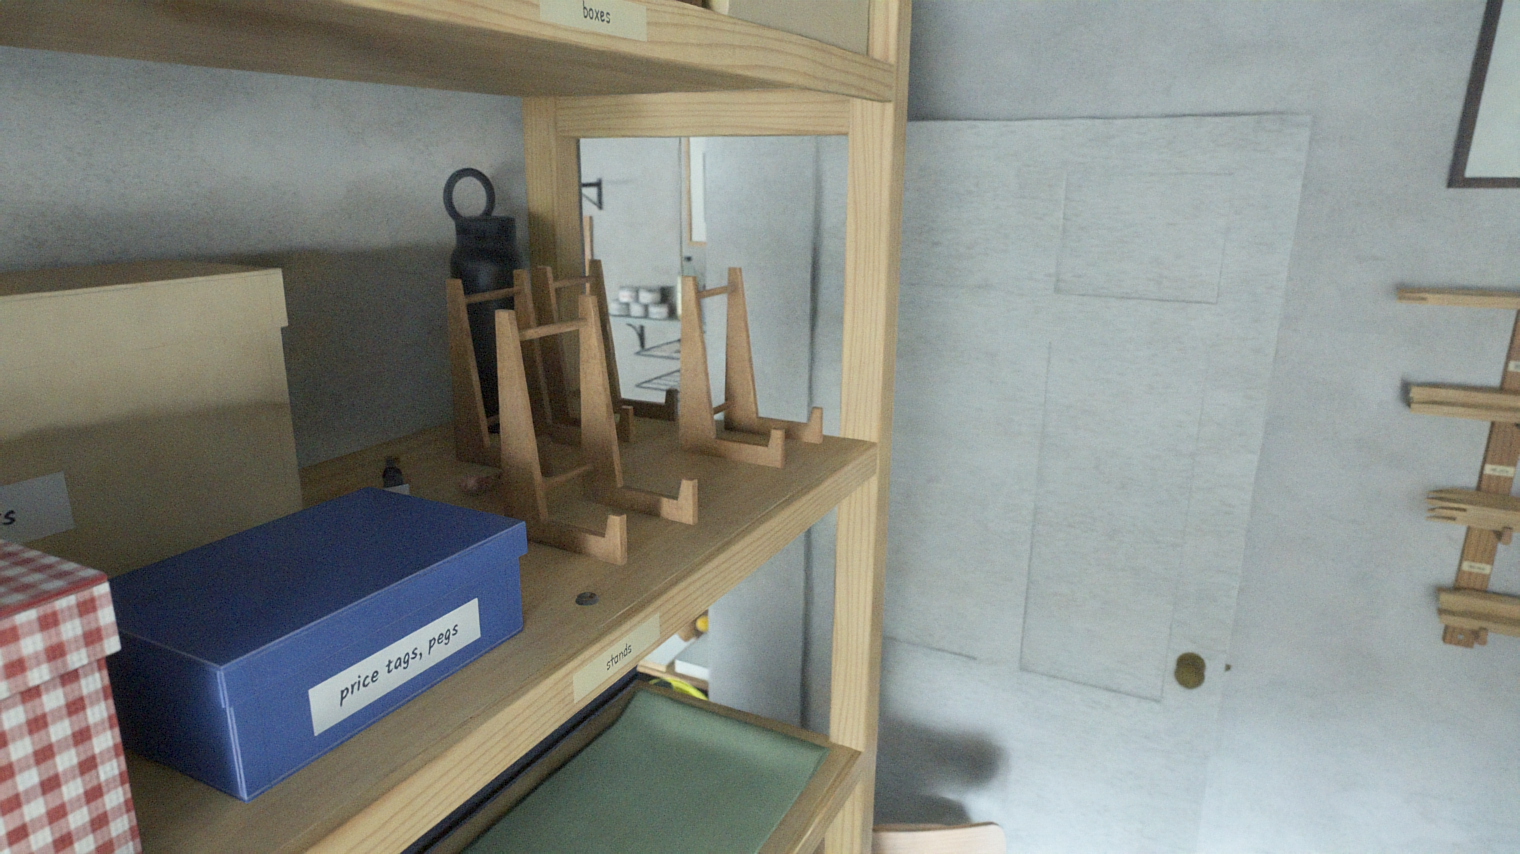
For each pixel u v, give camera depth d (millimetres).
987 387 1864
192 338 600
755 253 2062
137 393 578
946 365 1893
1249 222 1576
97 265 662
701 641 3440
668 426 1012
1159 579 1797
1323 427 1738
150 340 577
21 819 323
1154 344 1691
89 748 340
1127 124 1627
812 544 2171
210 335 611
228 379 630
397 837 428
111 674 440
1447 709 1755
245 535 526
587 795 971
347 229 915
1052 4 1781
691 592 646
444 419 1063
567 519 746
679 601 633
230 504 643
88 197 709
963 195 1797
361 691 461
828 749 1050
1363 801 1861
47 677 320
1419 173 1584
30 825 326
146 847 387
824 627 2161
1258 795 1953
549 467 844
